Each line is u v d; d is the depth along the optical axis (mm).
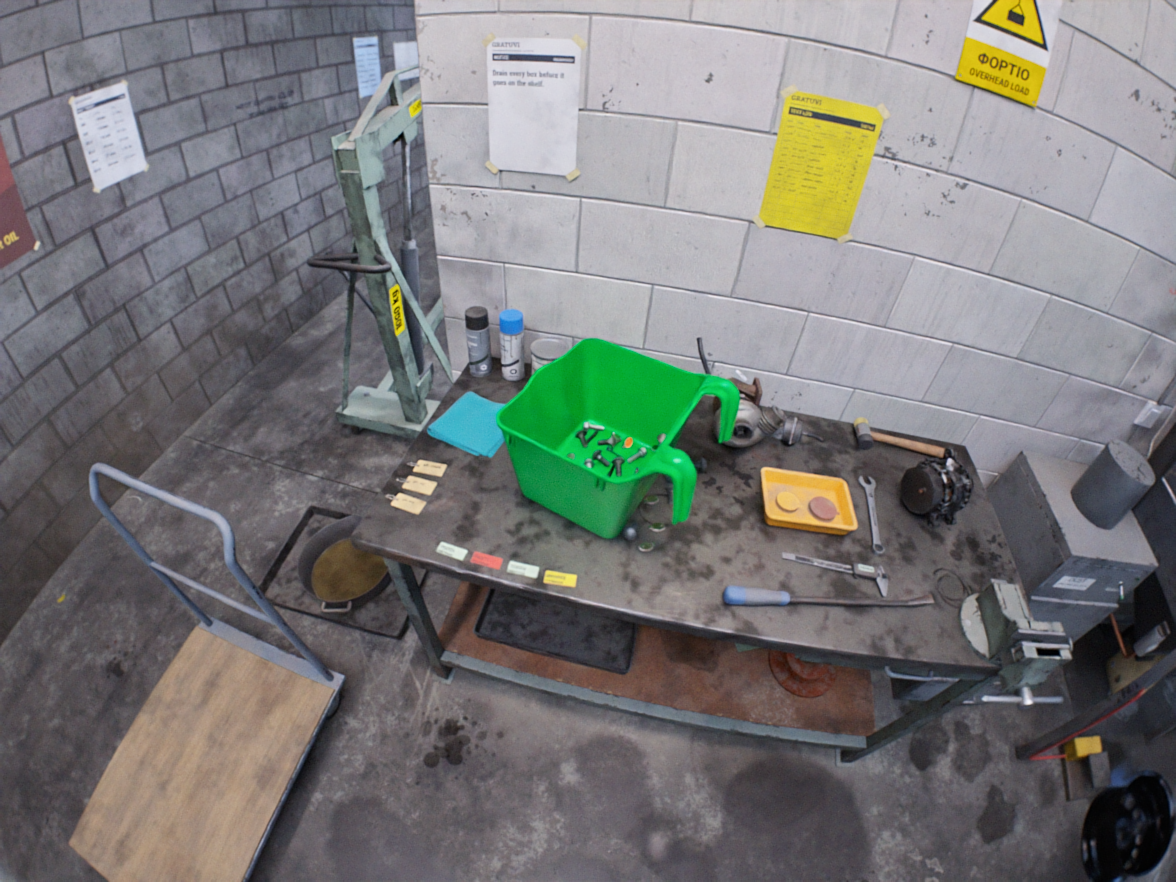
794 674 1414
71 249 1558
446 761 1368
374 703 1487
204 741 1154
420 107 1690
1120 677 1350
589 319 1345
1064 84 676
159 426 2216
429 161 1156
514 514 1042
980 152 833
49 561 1615
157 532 1898
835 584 930
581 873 1138
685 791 1325
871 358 1206
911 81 796
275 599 1734
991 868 992
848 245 1047
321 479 2217
